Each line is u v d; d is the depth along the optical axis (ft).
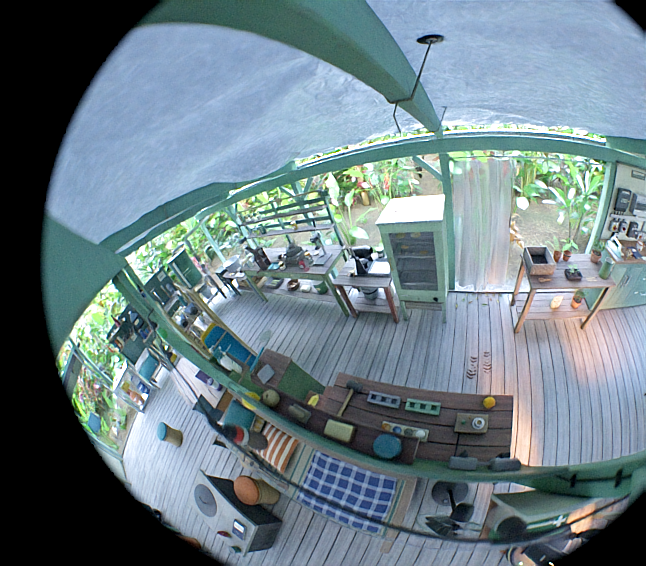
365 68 0.592
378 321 8.655
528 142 4.457
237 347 6.211
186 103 0.535
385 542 1.302
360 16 0.390
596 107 1.129
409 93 1.086
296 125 1.981
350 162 6.557
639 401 1.965
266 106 1.106
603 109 1.074
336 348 7.918
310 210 7.533
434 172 6.082
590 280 4.350
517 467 1.073
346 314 9.093
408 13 0.520
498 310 7.572
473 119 4.029
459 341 7.000
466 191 6.124
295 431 1.458
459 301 8.501
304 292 10.020
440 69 1.309
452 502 1.997
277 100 1.109
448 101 2.540
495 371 5.669
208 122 0.889
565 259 5.250
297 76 0.956
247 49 0.478
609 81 0.442
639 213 3.469
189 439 3.995
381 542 1.748
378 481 2.907
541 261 5.528
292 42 0.300
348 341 8.103
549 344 5.661
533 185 12.128
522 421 4.023
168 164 0.997
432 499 2.871
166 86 0.317
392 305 7.667
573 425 3.093
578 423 3.043
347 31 0.343
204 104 0.666
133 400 3.771
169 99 0.406
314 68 0.947
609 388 3.220
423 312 8.512
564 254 5.206
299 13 0.190
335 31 0.307
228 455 3.939
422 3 0.424
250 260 10.040
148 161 0.738
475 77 1.368
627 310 4.814
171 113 0.507
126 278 1.641
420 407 3.226
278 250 10.187
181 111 0.562
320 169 7.000
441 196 6.248
